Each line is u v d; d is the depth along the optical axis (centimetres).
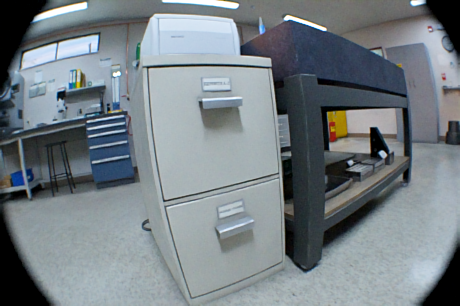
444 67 225.5
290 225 74.3
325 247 82.6
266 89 64.1
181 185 53.3
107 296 55.8
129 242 101.2
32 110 212.2
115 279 67.6
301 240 68.9
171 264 62.9
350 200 78.7
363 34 372.1
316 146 63.5
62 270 64.4
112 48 271.4
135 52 291.0
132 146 302.7
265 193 66.0
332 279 61.0
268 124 65.0
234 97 56.0
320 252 69.9
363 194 84.3
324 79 66.6
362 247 74.8
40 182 205.7
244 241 63.5
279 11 327.5
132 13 261.4
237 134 60.2
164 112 50.2
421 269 45.9
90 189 221.5
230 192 60.2
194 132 54.2
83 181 265.2
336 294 52.8
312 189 63.9
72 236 100.9
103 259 81.5
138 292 61.6
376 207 107.8
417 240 63.4
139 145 74.4
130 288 63.3
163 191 51.2
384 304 39.8
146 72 47.2
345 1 264.8
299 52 59.9
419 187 116.0
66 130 241.8
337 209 74.3
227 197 59.8
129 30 280.4
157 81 48.7
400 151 243.3
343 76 71.7
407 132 124.6
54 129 187.9
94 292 56.2
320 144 64.4
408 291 39.7
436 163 156.2
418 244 60.5
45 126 176.7
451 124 220.0
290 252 84.4
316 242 67.8
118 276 70.0
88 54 252.5
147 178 65.9
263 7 311.4
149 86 47.9
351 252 73.8
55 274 59.5
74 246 89.3
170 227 52.4
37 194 198.3
